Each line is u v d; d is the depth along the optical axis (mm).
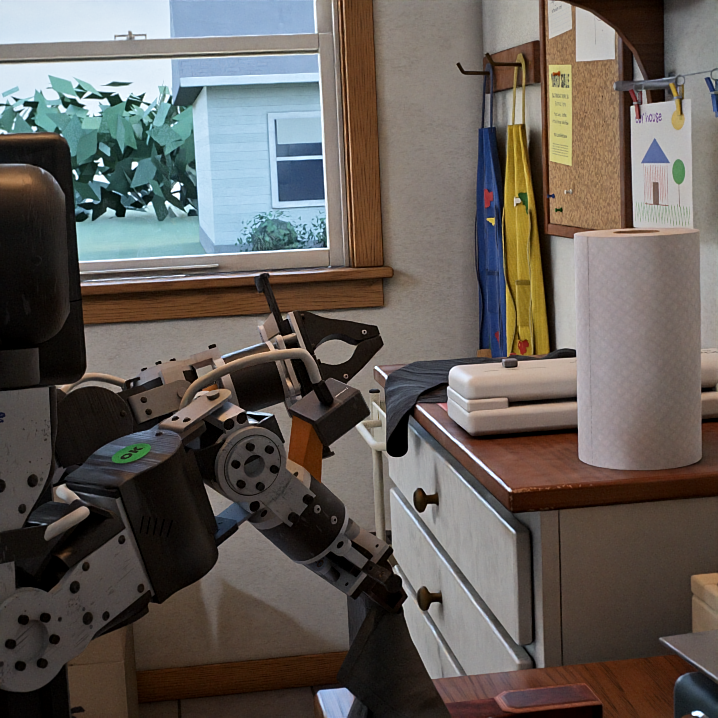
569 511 1308
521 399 1523
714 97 1619
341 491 3132
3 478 767
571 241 2481
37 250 744
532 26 2639
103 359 3009
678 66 1927
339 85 3032
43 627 784
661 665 1259
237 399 1185
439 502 1693
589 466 1365
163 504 861
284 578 3141
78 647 800
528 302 2709
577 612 1324
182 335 3027
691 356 1339
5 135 885
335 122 3056
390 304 3088
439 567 1721
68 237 887
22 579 824
